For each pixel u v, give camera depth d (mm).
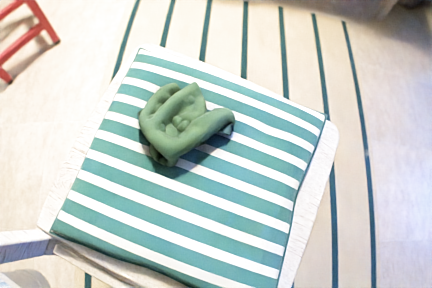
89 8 885
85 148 366
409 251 937
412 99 1085
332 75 1008
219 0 988
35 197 731
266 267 354
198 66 422
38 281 646
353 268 878
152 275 354
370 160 966
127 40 881
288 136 392
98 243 323
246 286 344
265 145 385
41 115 778
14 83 773
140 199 338
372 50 1095
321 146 435
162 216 340
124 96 360
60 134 782
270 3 1032
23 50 800
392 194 965
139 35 893
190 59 422
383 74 1076
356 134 975
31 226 713
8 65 777
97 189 332
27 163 742
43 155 759
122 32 884
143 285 350
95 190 331
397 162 997
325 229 883
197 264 338
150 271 355
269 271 355
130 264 351
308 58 1003
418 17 1256
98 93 831
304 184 417
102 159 338
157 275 355
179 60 419
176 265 334
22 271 629
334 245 879
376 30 1135
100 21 882
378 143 994
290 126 396
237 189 364
